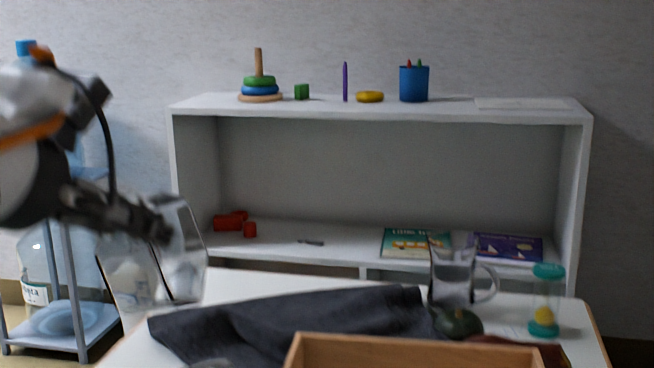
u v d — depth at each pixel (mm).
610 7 1513
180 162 1592
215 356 903
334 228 1772
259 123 1787
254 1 1706
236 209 1884
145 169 1936
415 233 1690
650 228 1642
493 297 1083
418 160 1712
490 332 969
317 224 1806
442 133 1676
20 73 417
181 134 1589
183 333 915
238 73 1776
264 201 1855
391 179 1746
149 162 1925
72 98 419
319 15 1677
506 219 1704
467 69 1631
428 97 1618
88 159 1972
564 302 1061
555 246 1617
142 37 1811
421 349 765
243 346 930
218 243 1674
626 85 1555
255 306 1055
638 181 1615
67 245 1721
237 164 1840
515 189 1675
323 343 784
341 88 1721
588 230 1680
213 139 1792
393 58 1666
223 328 941
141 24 1800
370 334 939
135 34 1813
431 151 1697
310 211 1830
